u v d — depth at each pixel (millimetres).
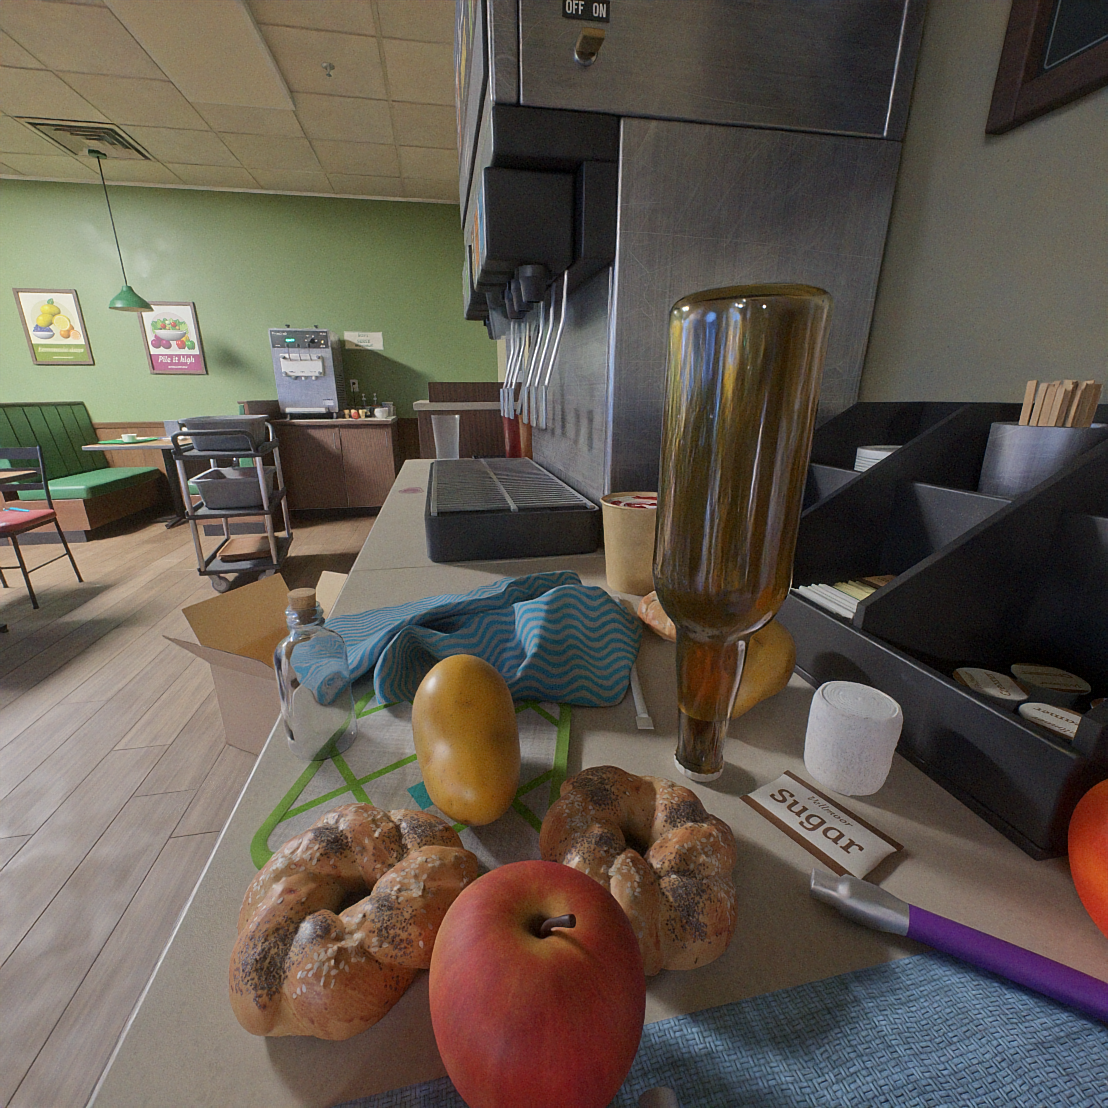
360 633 469
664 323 633
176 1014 184
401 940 184
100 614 2751
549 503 705
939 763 287
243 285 4762
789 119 590
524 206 589
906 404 595
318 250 4787
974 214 602
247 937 184
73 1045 925
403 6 2421
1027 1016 181
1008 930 211
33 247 4408
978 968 196
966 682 329
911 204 679
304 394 4611
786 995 188
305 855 211
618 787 247
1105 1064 168
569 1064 129
